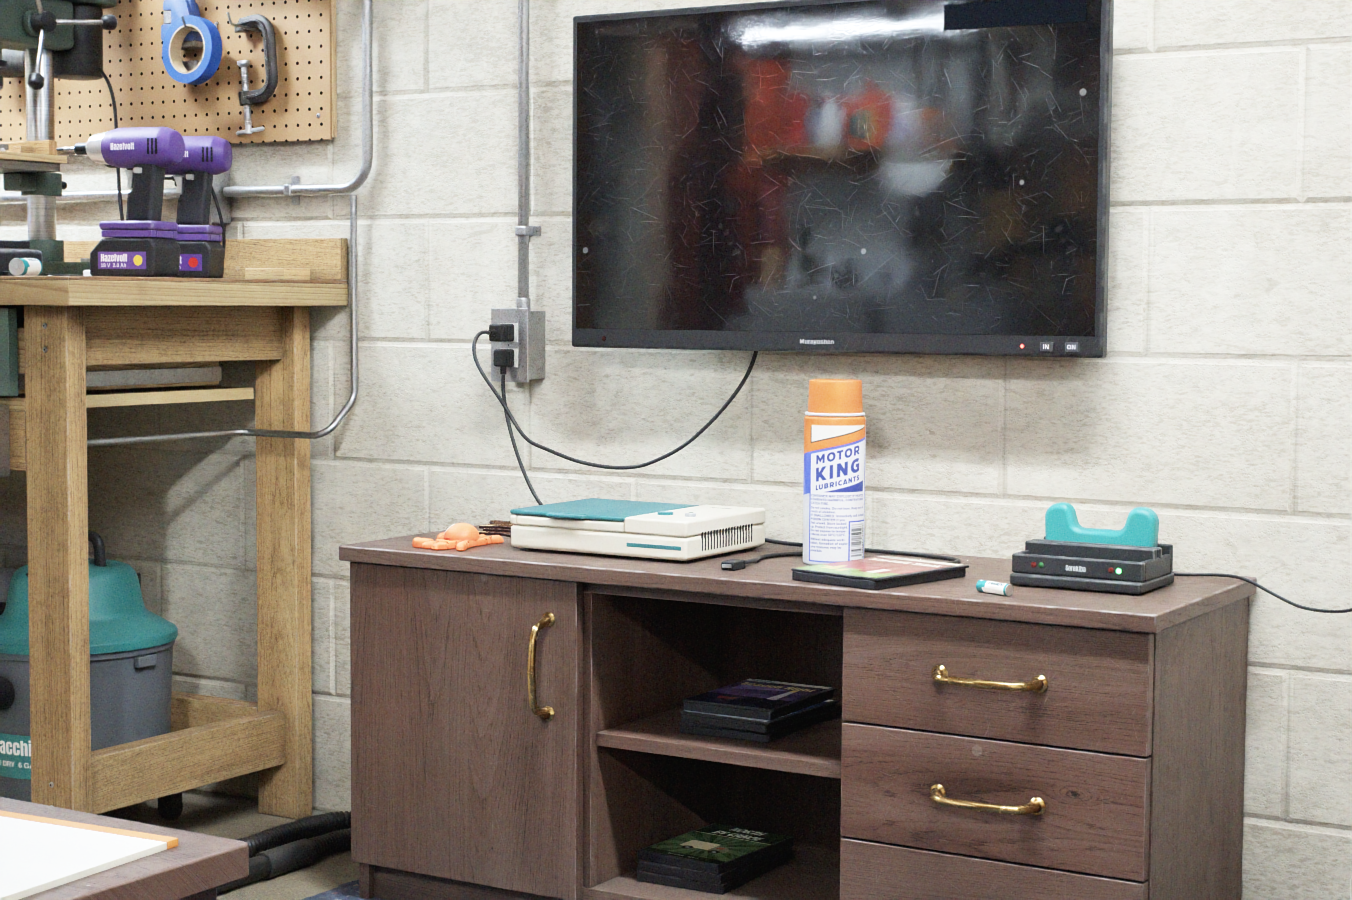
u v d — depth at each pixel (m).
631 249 3.122
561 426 3.323
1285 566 2.749
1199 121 2.774
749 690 2.946
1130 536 2.650
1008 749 2.531
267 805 3.596
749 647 3.135
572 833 2.867
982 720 2.547
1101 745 2.471
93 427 3.857
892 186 2.899
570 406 3.312
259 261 3.595
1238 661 2.734
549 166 3.307
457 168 3.399
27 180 3.564
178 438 3.419
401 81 3.448
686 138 3.063
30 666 3.164
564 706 2.862
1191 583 2.686
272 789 3.588
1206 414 2.791
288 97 3.540
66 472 3.101
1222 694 2.681
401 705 3.008
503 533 3.168
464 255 3.402
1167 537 2.828
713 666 3.141
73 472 3.107
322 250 3.522
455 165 3.401
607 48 3.124
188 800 3.697
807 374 3.094
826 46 2.939
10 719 3.368
